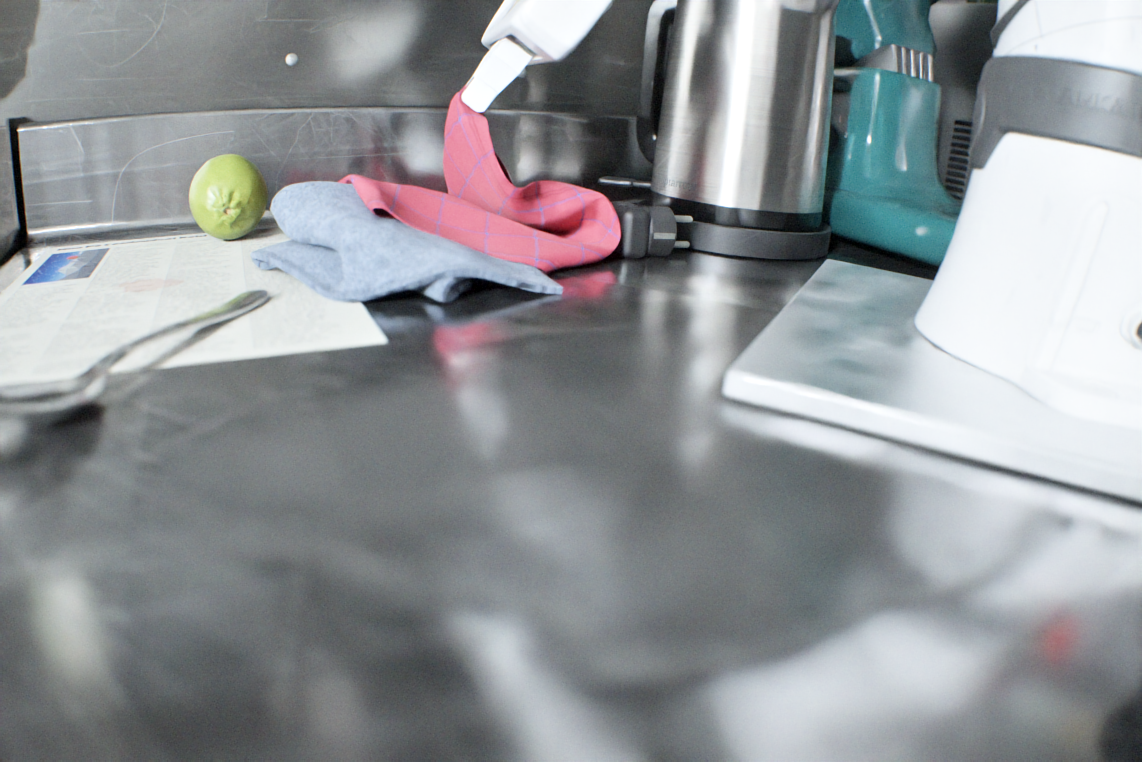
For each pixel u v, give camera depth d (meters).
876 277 0.447
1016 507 0.199
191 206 0.451
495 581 0.157
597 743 0.116
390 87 0.615
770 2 0.464
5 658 0.112
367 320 0.324
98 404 0.221
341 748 0.109
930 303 0.329
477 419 0.233
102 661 0.118
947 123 0.745
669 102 0.537
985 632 0.145
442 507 0.183
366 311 0.337
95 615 0.129
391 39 0.598
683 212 0.539
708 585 0.159
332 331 0.307
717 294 0.414
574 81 0.696
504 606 0.150
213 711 0.112
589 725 0.120
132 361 0.259
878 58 0.625
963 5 0.689
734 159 0.507
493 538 0.172
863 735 0.118
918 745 0.115
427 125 0.593
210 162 0.451
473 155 0.443
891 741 0.117
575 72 0.692
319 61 0.576
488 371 0.276
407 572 0.156
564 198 0.471
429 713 0.119
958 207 0.623
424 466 0.202
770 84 0.485
